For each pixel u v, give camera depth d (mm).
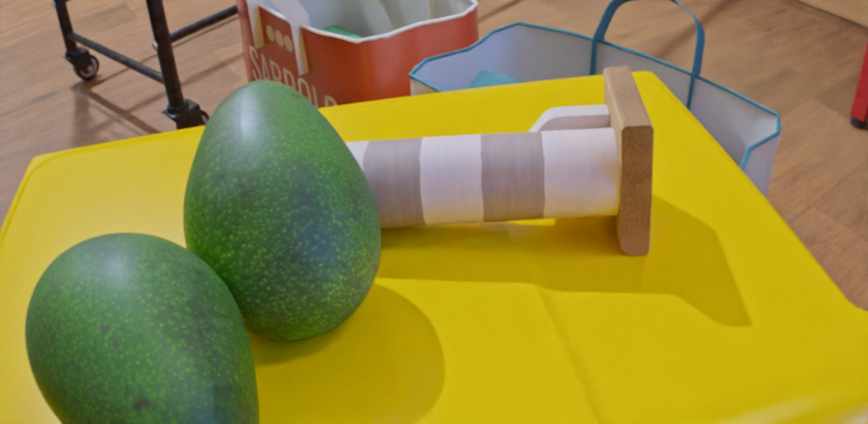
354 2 1144
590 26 1628
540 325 260
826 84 1394
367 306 275
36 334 189
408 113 419
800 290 266
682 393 229
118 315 183
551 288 280
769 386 227
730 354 242
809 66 1462
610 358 246
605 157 279
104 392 174
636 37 1576
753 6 1742
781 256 286
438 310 271
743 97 693
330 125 265
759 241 296
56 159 405
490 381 238
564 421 220
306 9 1134
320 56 868
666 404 226
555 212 290
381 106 429
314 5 1143
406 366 247
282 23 916
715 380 232
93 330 181
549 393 231
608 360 245
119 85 1518
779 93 1361
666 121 395
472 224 318
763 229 303
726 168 348
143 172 382
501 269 290
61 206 357
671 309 265
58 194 368
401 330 263
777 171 1144
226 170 235
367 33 1157
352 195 244
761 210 315
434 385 238
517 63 877
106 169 388
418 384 239
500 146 288
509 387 235
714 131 740
